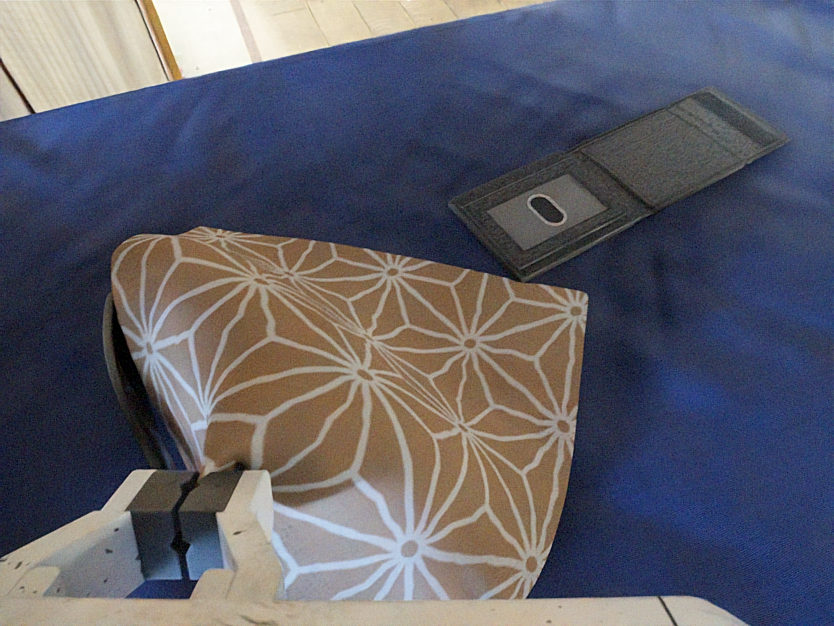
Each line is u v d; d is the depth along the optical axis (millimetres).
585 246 253
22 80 630
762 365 222
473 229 261
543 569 181
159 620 76
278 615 78
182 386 164
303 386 139
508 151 296
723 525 187
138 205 278
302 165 292
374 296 239
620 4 382
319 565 141
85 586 106
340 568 142
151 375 181
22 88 637
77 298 246
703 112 311
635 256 254
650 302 240
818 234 261
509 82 331
